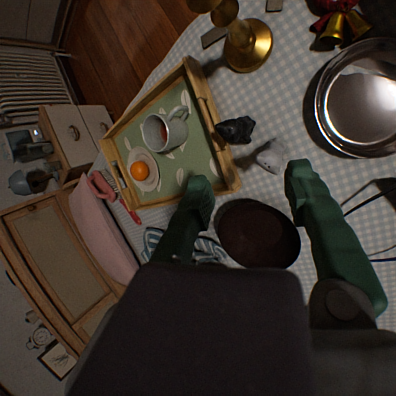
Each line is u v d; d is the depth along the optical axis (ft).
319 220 0.221
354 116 0.654
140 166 1.412
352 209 0.753
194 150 1.200
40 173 3.310
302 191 0.278
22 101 2.972
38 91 3.305
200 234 1.566
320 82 0.634
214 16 0.496
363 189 0.746
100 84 4.029
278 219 1.072
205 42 0.862
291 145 0.877
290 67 0.724
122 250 2.306
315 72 0.676
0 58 2.663
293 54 0.690
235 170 1.075
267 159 0.657
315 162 0.840
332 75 0.636
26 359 2.035
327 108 0.708
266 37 0.687
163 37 2.635
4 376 1.679
